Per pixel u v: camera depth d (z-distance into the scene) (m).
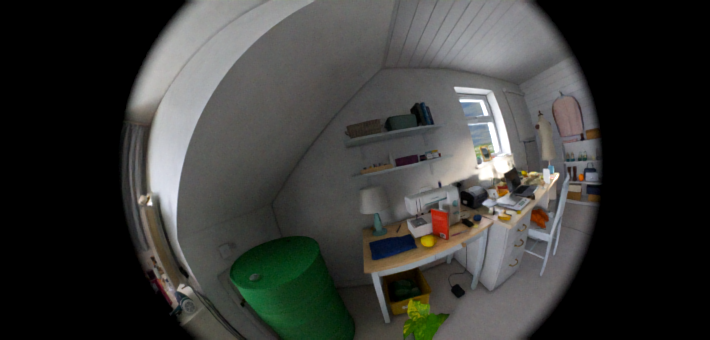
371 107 1.167
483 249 0.602
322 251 1.133
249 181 0.648
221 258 0.417
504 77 1.116
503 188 0.909
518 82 1.125
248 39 0.213
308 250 0.656
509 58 0.686
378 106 1.168
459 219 0.756
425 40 0.769
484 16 0.336
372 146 1.158
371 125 0.968
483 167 1.158
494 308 0.311
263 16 0.216
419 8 0.450
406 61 1.076
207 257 0.328
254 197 0.790
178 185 0.200
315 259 0.549
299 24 0.273
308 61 0.463
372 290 1.007
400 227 0.994
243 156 0.502
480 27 0.462
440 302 0.634
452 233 0.675
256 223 0.857
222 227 0.522
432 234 0.752
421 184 1.152
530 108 1.120
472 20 0.426
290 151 0.907
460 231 0.657
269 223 1.022
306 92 0.623
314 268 0.519
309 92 0.644
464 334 0.257
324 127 1.150
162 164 0.201
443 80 1.181
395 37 0.754
